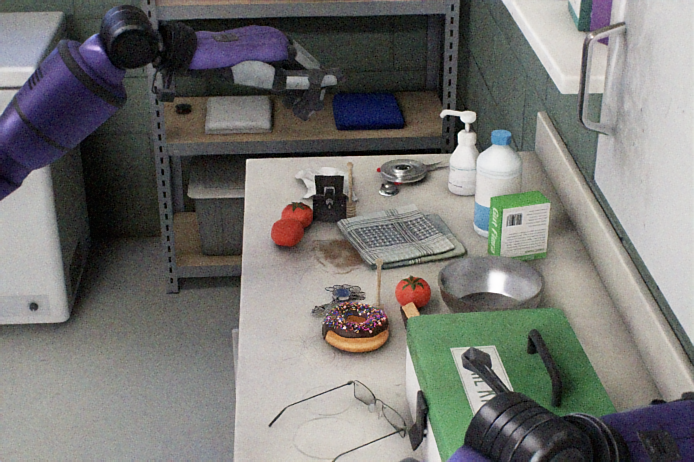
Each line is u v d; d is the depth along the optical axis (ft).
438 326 5.297
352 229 6.932
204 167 12.620
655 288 5.823
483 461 3.250
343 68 12.704
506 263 6.357
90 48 6.192
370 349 5.841
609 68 3.880
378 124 11.785
